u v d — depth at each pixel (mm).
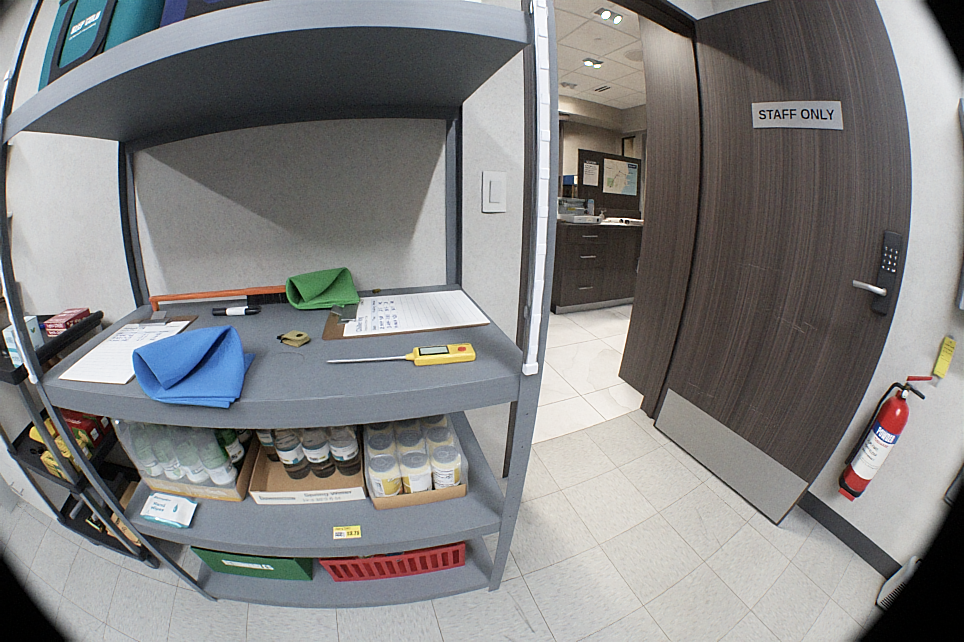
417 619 573
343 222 768
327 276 722
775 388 773
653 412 1456
